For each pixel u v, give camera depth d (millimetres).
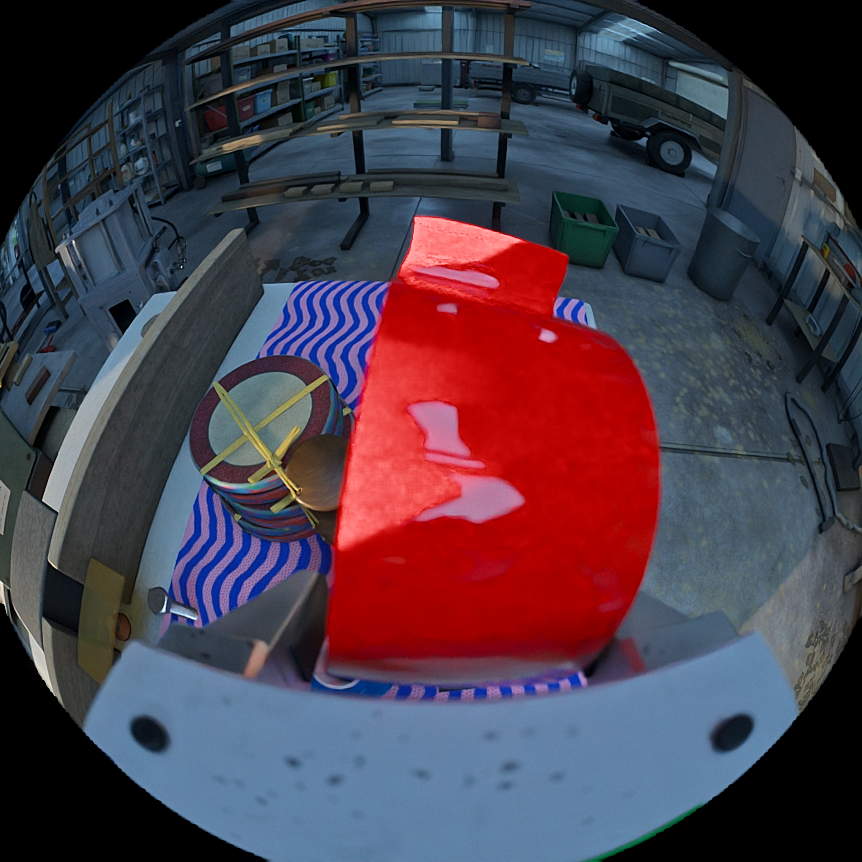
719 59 1039
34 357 509
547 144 3705
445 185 1855
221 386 236
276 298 399
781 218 1803
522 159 3182
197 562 232
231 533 247
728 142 2096
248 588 224
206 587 222
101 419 195
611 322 1705
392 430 52
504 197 1777
